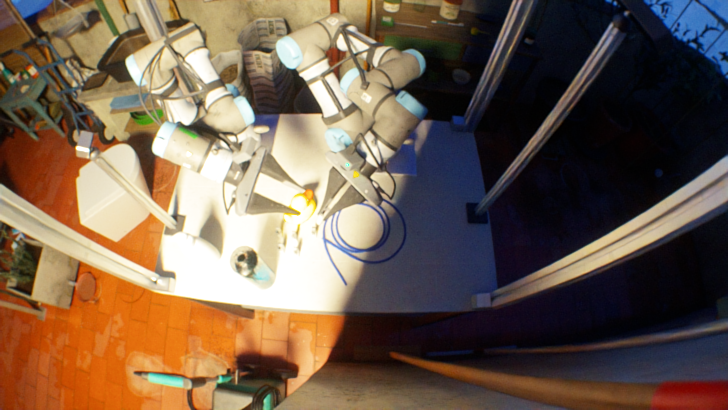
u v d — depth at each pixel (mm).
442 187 881
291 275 764
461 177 897
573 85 394
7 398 1098
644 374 302
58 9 1334
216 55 1879
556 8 1452
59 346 1359
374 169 577
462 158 927
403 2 1601
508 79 2085
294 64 628
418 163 913
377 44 598
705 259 1614
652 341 367
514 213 1865
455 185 885
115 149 1504
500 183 689
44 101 2129
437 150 936
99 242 1699
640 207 1915
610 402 124
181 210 831
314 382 683
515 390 241
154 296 1579
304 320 1572
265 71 1646
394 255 786
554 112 457
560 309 1591
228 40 1868
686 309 1516
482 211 810
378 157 554
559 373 556
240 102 571
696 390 71
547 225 1832
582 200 1923
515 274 1692
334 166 614
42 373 1251
